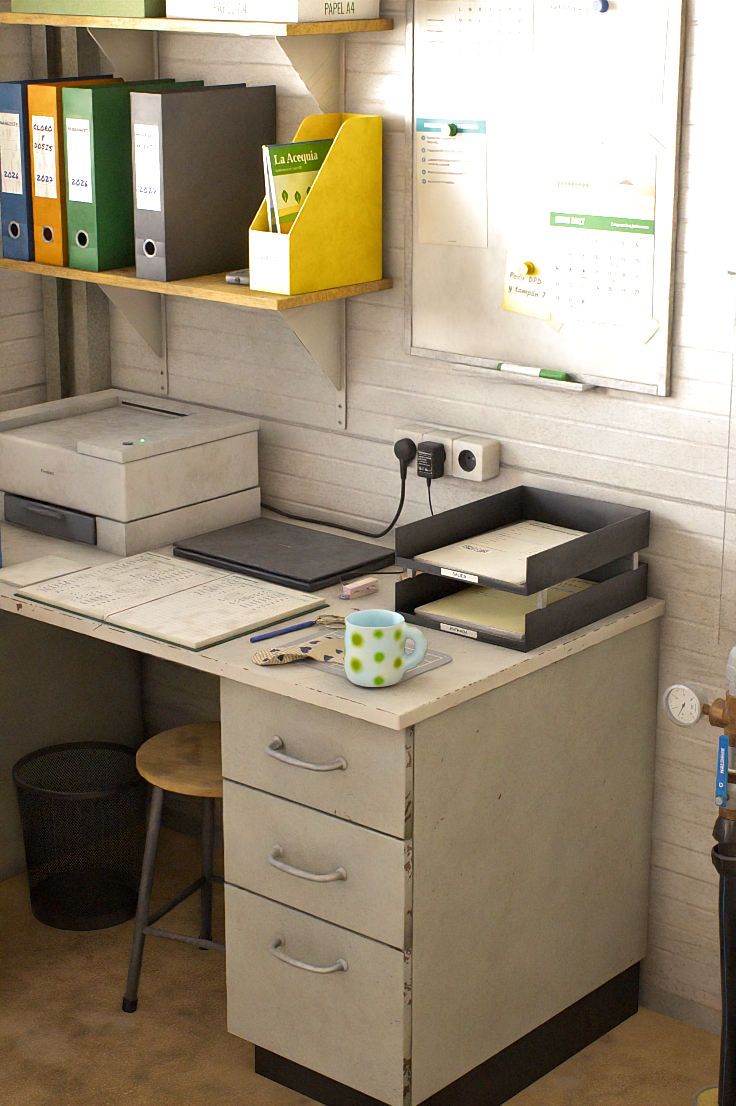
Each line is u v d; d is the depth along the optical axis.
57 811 4.120
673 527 3.435
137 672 4.360
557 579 3.252
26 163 3.823
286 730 3.162
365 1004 3.180
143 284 3.681
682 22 3.210
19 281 4.173
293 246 3.505
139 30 3.915
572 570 3.281
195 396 4.089
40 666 4.147
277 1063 3.441
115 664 4.306
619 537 3.373
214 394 4.054
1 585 3.547
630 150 3.318
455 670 3.145
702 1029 3.621
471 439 3.632
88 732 4.283
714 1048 3.560
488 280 3.556
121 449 3.667
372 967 3.152
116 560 3.686
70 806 3.880
